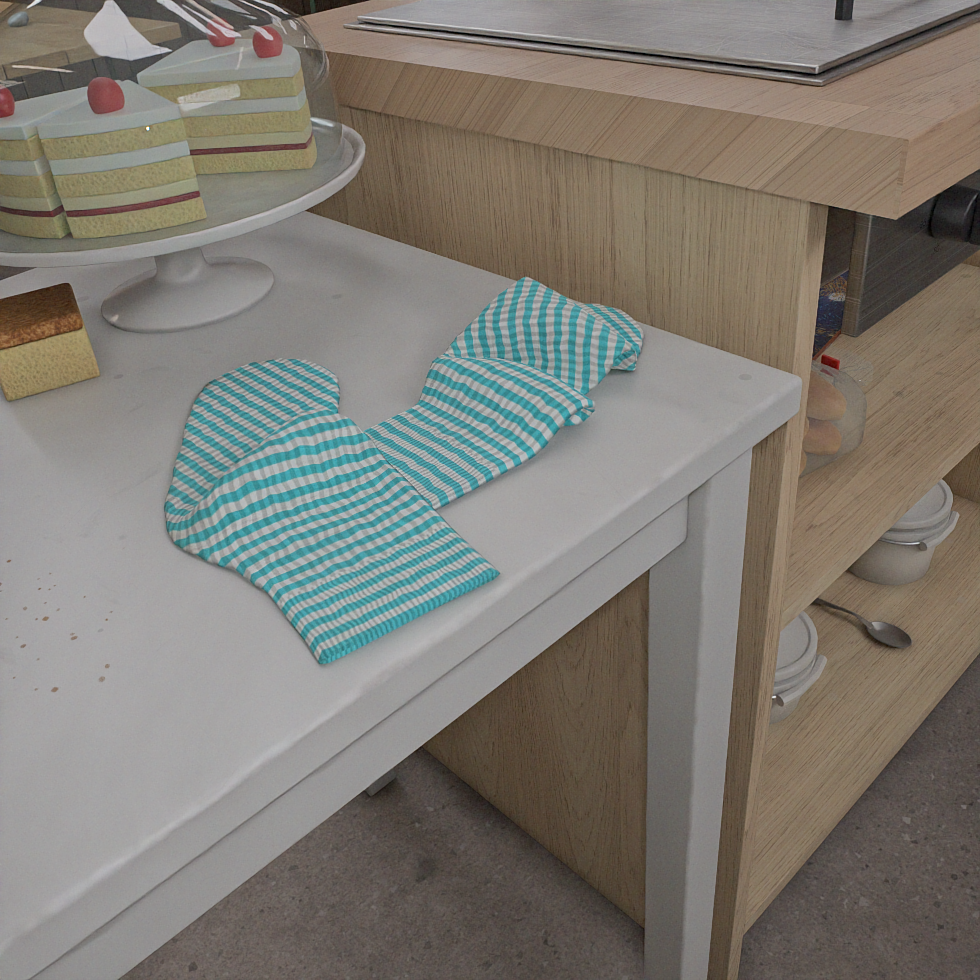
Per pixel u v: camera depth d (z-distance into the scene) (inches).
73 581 17.68
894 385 43.07
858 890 43.91
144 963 43.98
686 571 23.60
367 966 43.04
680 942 32.70
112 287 29.18
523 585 16.82
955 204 24.57
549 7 30.69
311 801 16.94
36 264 21.80
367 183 32.76
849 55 22.56
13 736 14.70
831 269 26.49
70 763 14.17
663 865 31.11
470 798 49.95
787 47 23.51
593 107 23.29
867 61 22.70
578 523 17.80
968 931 41.85
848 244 26.65
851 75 22.25
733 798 33.59
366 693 14.98
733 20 26.68
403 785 50.97
